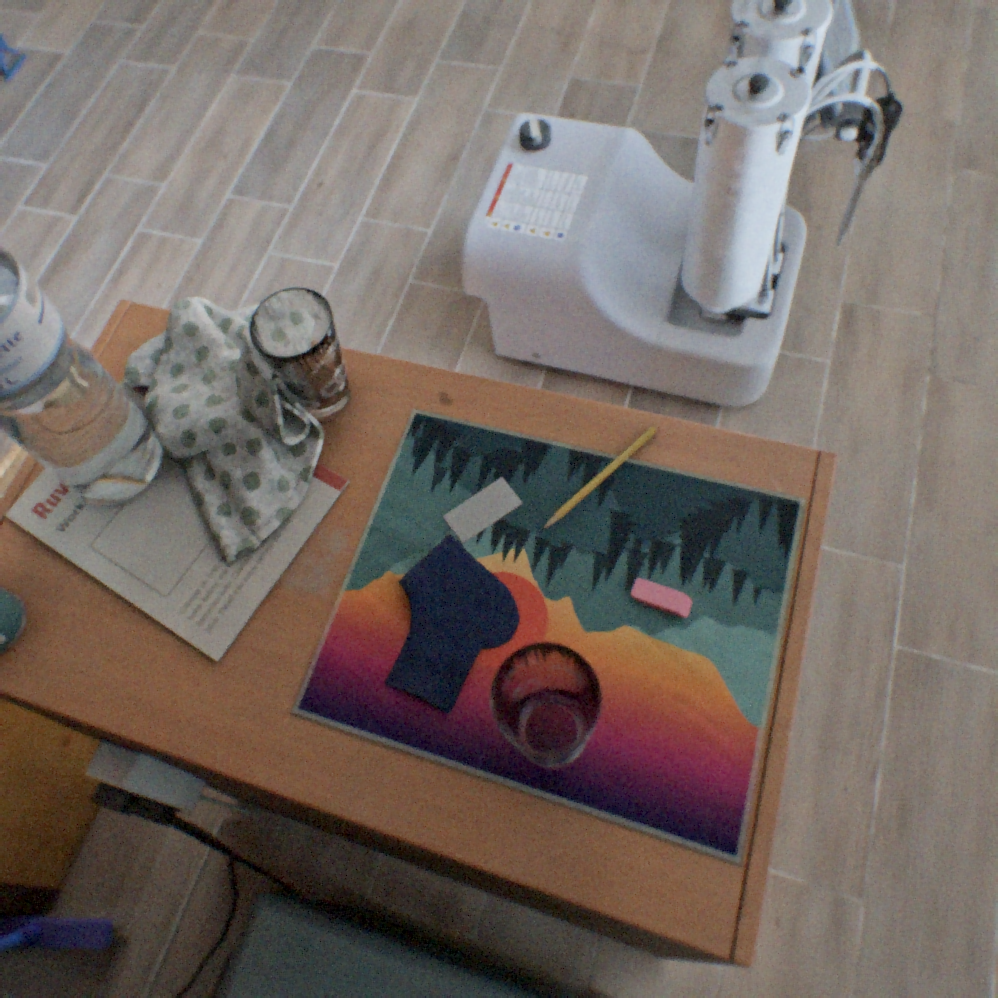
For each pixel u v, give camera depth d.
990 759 1.559
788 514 0.824
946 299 2.003
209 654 0.832
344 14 2.757
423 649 0.806
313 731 0.790
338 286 2.252
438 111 2.501
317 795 0.764
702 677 0.766
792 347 1.997
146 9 2.903
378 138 2.482
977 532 1.748
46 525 0.921
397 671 0.800
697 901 0.689
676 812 0.719
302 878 1.615
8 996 1.589
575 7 2.631
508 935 1.530
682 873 0.700
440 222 2.308
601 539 0.837
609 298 1.798
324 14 2.771
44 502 0.934
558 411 0.909
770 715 0.746
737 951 0.670
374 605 0.836
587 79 2.483
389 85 2.578
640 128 2.370
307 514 0.887
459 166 2.393
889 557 1.748
